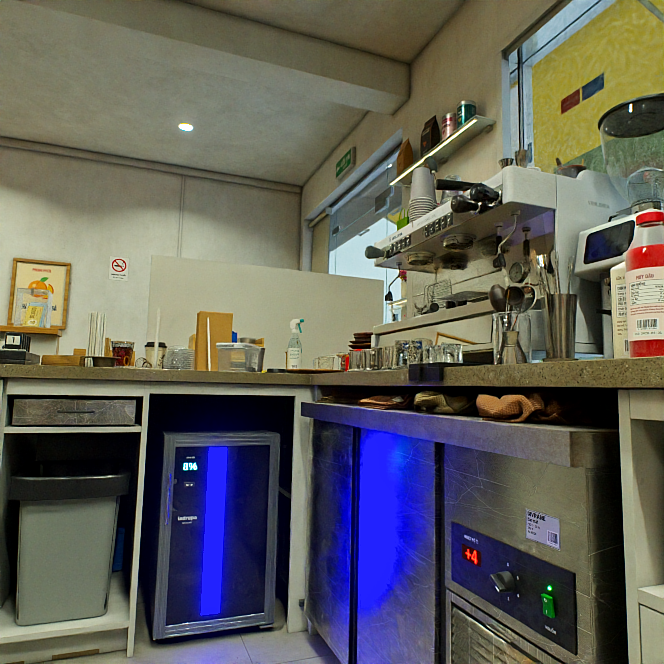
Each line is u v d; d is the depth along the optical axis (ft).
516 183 4.384
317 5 8.755
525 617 2.660
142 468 5.551
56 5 8.004
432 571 3.489
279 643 5.692
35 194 13.984
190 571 5.685
